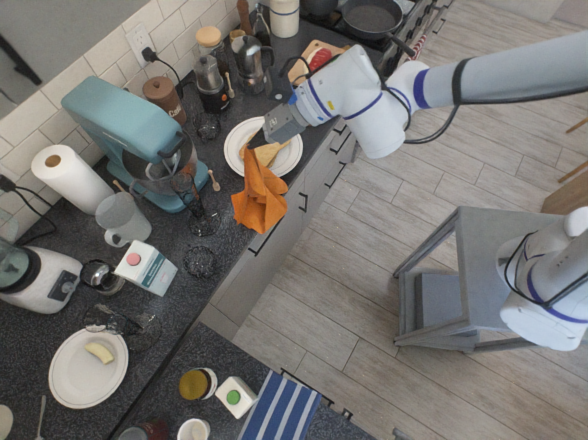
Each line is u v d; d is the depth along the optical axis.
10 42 0.500
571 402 1.670
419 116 2.401
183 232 1.057
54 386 0.861
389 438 1.602
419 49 1.687
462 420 1.634
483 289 1.039
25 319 0.947
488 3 2.896
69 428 0.840
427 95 0.724
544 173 2.211
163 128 0.842
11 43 0.502
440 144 2.302
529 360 1.746
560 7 2.748
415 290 1.740
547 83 0.559
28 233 1.053
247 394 0.766
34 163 0.892
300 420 0.846
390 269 1.941
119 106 0.846
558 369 1.730
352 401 1.665
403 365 1.733
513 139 2.323
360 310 1.846
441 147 2.292
